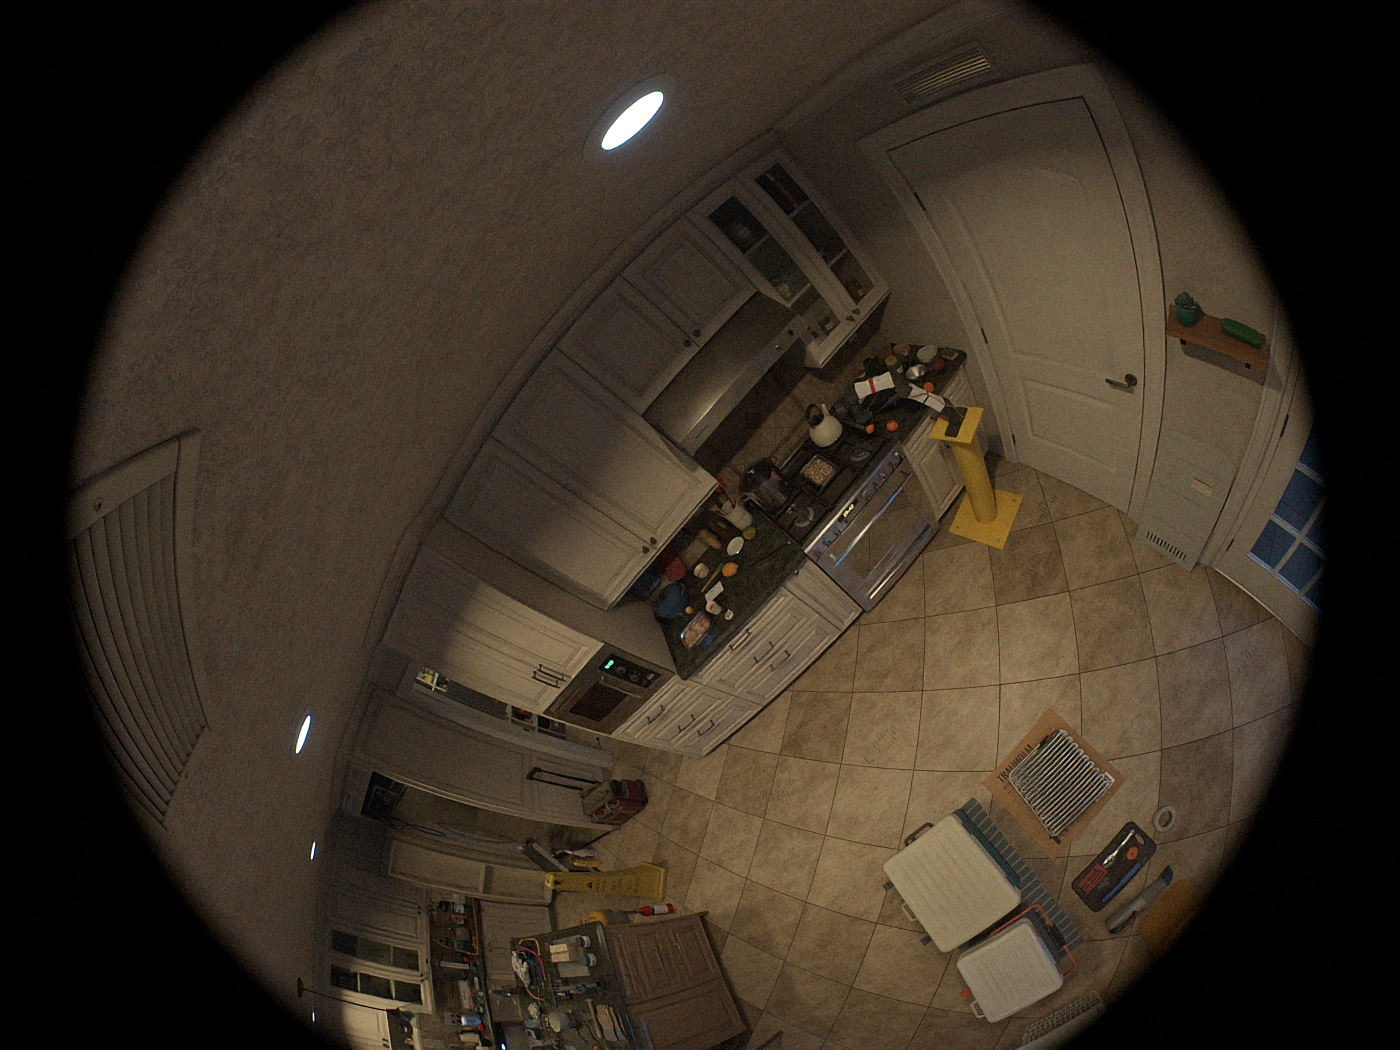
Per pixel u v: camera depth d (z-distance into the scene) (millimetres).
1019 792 998
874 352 2109
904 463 1732
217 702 139
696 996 975
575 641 1631
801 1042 627
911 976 693
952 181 741
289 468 214
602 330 1344
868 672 2040
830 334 1636
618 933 1217
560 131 218
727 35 171
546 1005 871
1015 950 394
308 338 151
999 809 1038
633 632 1985
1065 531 1439
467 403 948
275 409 154
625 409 1527
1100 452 1109
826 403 2176
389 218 143
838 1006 747
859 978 835
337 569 511
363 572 753
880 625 2153
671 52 171
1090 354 826
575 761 2999
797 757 2042
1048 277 756
